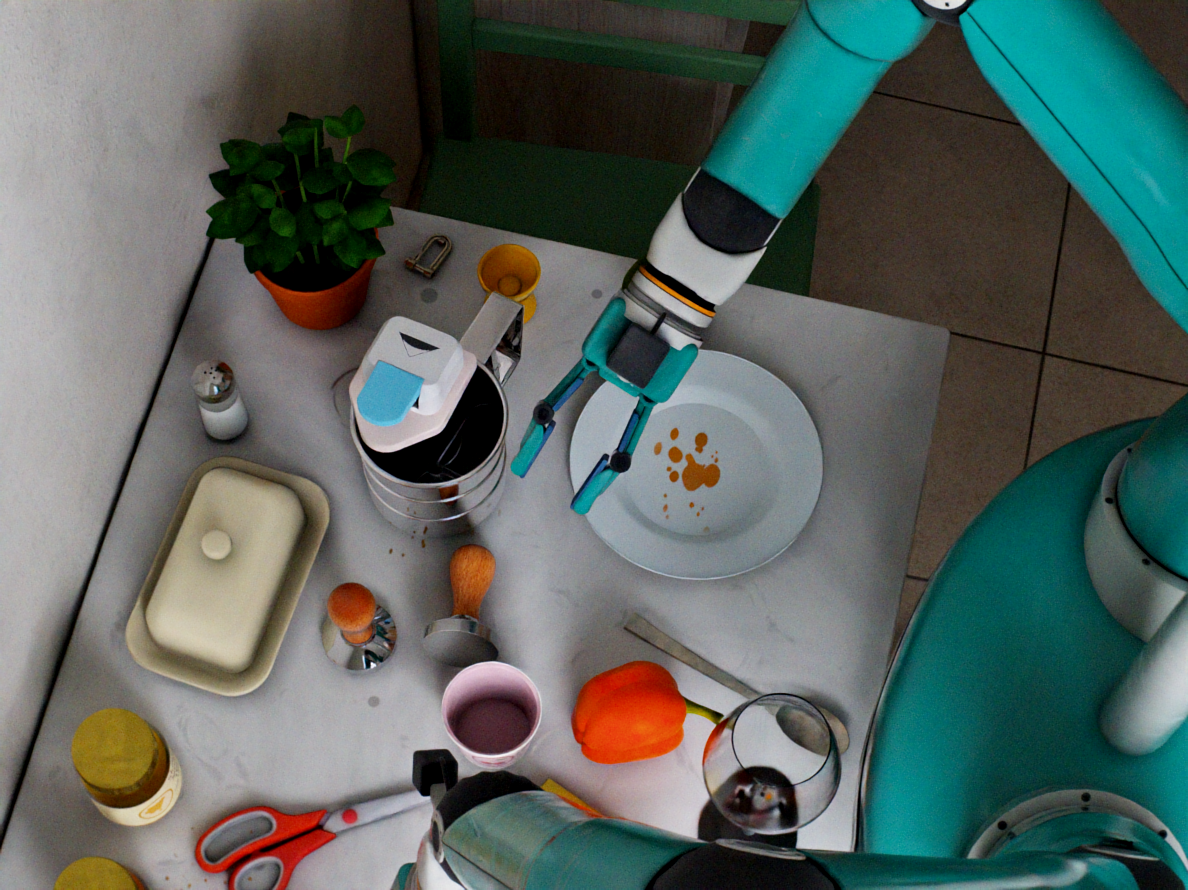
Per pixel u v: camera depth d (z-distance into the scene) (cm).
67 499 152.0
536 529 163.5
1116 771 134.5
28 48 125.0
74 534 155.3
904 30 127.5
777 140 137.4
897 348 172.6
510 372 167.6
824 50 131.3
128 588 159.2
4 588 141.8
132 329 159.3
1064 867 103.2
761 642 160.1
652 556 161.1
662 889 86.7
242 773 152.9
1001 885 97.7
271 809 150.7
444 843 110.2
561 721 156.3
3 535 139.5
